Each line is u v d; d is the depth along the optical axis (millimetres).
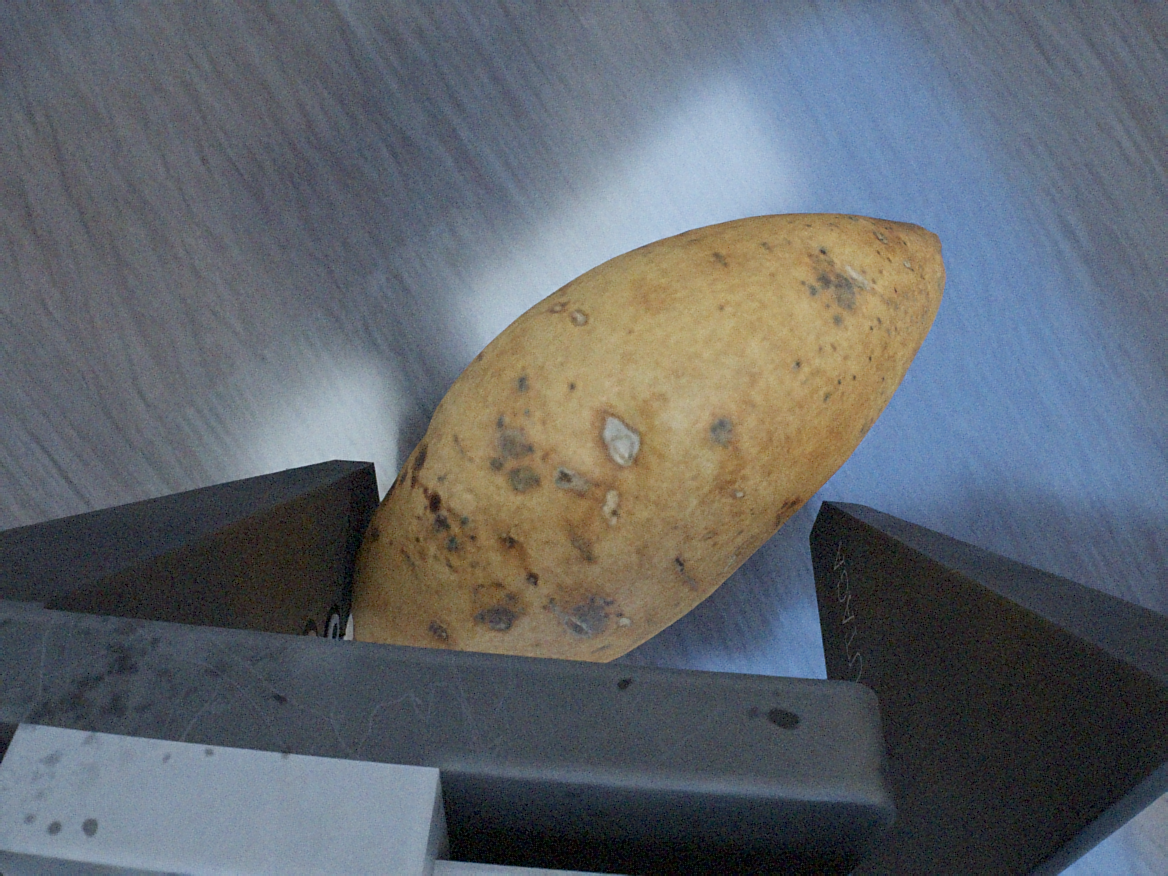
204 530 84
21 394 173
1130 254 162
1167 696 60
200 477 174
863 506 149
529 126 163
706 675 52
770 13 158
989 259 163
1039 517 169
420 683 50
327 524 125
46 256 169
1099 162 160
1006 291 163
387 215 166
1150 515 168
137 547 75
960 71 158
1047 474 168
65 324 170
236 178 166
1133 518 168
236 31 162
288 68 162
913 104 160
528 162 163
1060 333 164
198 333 170
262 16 161
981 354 165
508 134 163
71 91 164
